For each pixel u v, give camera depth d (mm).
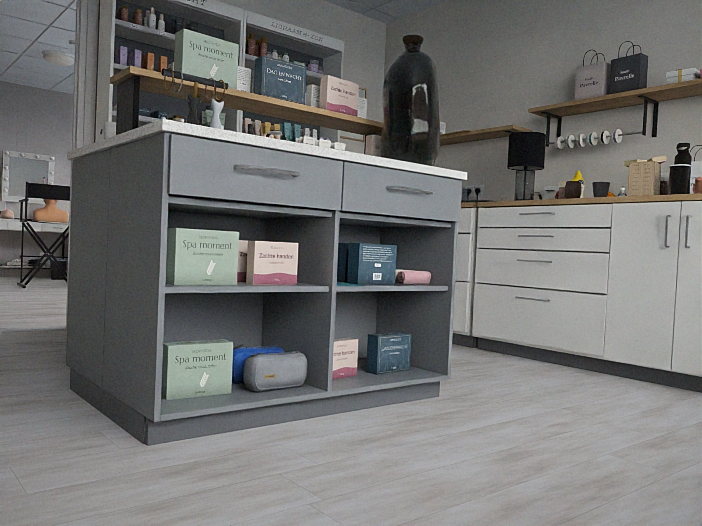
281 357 2030
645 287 2924
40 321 4097
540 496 1486
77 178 2290
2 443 1684
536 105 4130
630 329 2977
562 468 1692
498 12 4389
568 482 1588
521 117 4221
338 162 2003
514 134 3704
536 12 4143
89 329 2141
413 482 1538
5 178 7953
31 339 3377
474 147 4537
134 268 1810
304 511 1340
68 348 2343
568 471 1670
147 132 1708
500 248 3861
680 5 3418
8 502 1316
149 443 1720
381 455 1730
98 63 3793
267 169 1794
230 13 4070
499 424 2106
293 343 2211
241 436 1842
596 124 3793
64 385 2371
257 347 2165
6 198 8018
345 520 1304
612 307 3049
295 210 1953
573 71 3921
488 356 3519
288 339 2237
